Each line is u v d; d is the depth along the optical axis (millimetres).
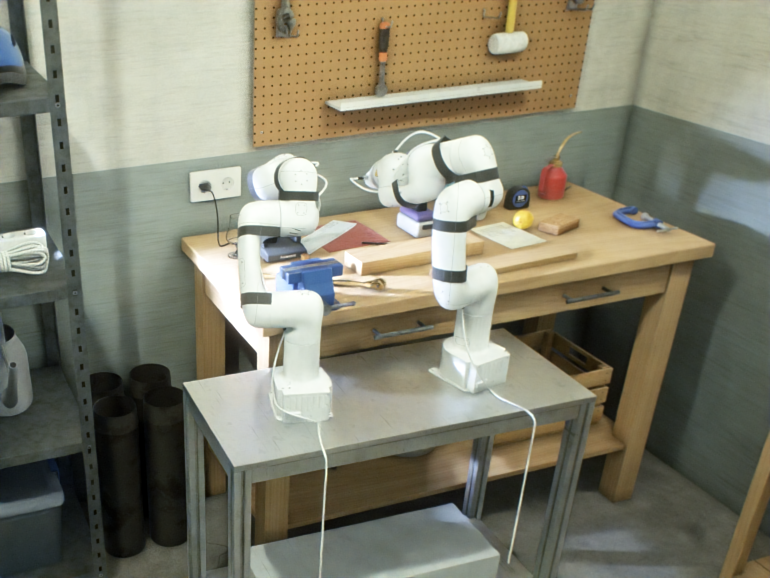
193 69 2514
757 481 2389
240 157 2678
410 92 2709
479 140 1986
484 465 2618
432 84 2734
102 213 2626
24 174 2504
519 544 2823
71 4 2339
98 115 2492
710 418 2947
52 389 2653
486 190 1982
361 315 2281
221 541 2879
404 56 2664
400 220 2708
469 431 2074
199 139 2613
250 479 1958
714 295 2847
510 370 2246
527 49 2778
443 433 2054
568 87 2886
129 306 2791
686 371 3006
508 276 2396
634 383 2797
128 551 2816
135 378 2851
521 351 2329
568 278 2436
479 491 2667
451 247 1982
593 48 2876
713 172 2771
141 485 2759
